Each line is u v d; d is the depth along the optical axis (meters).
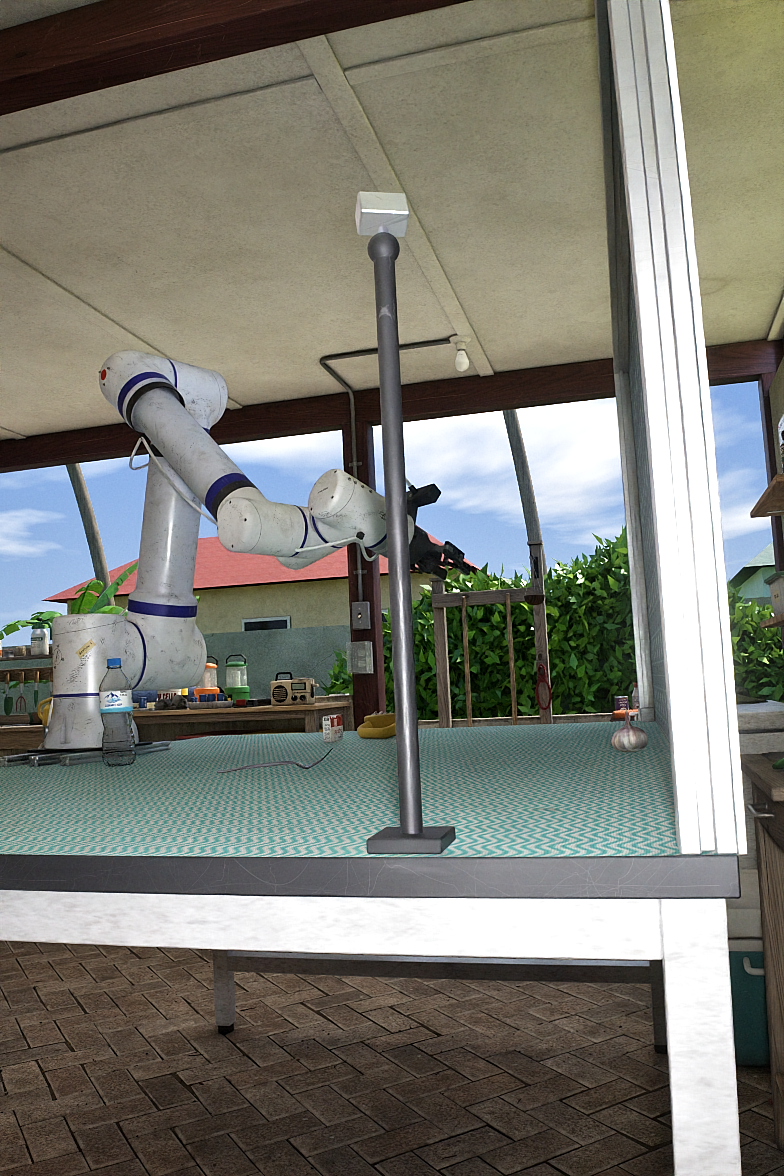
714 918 0.647
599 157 2.414
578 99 2.159
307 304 3.282
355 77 2.030
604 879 0.659
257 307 3.286
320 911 0.719
